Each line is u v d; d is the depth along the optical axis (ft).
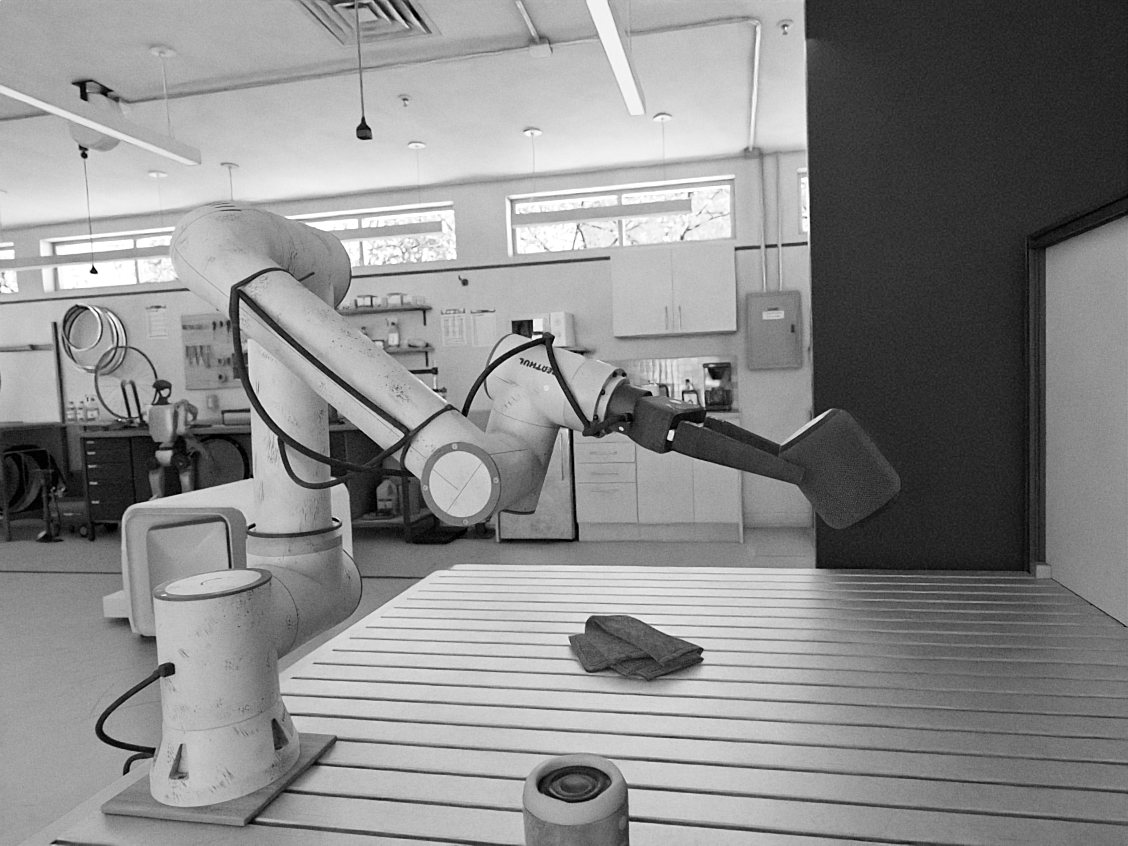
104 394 21.479
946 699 2.988
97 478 19.354
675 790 2.430
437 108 14.533
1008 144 4.739
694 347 18.008
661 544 16.521
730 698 3.095
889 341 4.968
